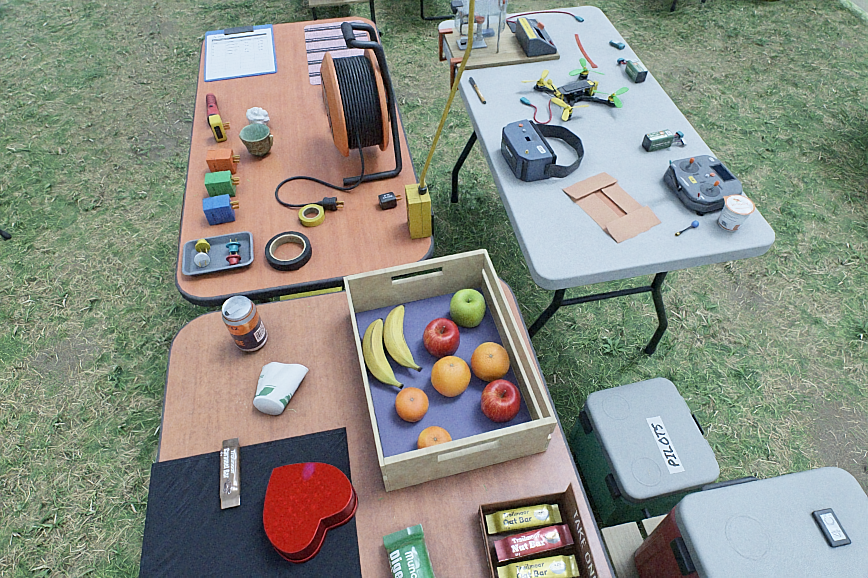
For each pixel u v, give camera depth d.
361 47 1.284
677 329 2.069
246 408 1.091
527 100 1.700
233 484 0.978
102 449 1.809
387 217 1.411
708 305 2.152
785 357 2.009
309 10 3.602
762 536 1.010
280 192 1.469
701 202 1.387
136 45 3.345
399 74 3.127
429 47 3.318
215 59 1.861
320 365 1.149
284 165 1.535
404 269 1.146
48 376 1.974
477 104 1.706
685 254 1.331
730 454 1.790
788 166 2.647
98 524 1.667
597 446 1.560
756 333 2.072
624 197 1.448
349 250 1.343
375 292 1.180
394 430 1.050
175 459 1.028
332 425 1.069
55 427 1.840
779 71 3.145
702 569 0.988
